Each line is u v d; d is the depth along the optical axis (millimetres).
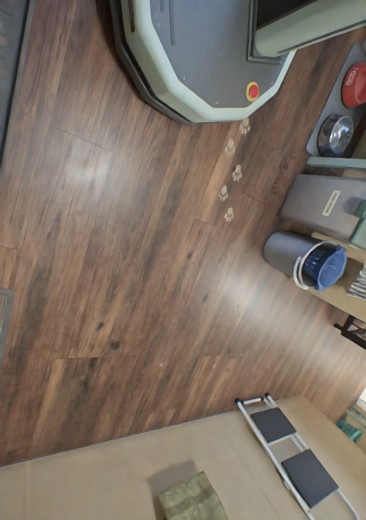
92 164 832
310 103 1163
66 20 668
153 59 601
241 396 1961
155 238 1053
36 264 870
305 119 1186
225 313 1467
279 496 1475
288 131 1165
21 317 917
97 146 818
